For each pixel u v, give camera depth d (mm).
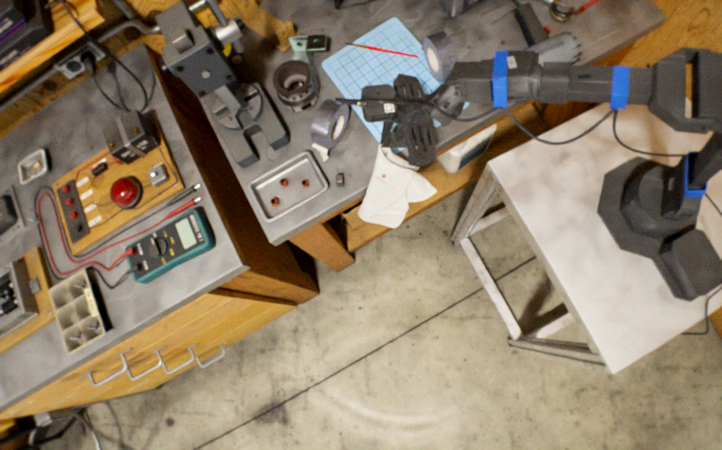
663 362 1459
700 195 610
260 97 920
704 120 417
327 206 898
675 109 432
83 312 808
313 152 933
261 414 1604
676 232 770
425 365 1566
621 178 809
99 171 869
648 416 1420
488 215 1536
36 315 807
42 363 807
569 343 980
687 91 1083
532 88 511
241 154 909
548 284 1582
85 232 846
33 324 810
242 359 1652
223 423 1600
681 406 1411
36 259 845
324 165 922
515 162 852
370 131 929
